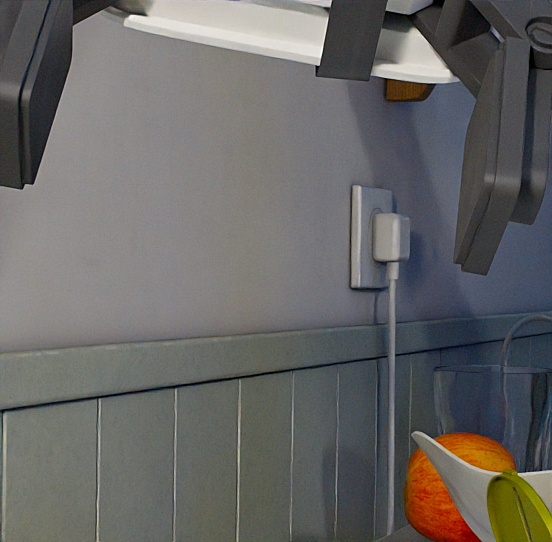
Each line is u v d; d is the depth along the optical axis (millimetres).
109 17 355
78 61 819
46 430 783
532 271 1836
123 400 860
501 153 294
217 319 991
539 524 616
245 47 354
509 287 1729
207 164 974
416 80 355
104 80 847
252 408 1031
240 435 1013
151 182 902
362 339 1222
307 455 1128
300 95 1122
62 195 806
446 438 902
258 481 1042
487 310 1638
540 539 620
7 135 298
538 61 316
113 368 836
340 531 1198
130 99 875
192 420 945
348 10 335
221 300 997
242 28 359
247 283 1036
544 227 1895
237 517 1012
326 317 1179
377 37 342
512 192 291
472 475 659
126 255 874
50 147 794
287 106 1098
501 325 1647
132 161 879
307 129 1136
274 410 1067
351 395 1217
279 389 1075
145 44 892
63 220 808
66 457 802
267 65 1063
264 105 1059
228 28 360
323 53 347
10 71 291
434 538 897
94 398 830
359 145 1245
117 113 861
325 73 353
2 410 748
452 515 880
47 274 793
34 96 295
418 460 897
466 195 314
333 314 1193
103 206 848
